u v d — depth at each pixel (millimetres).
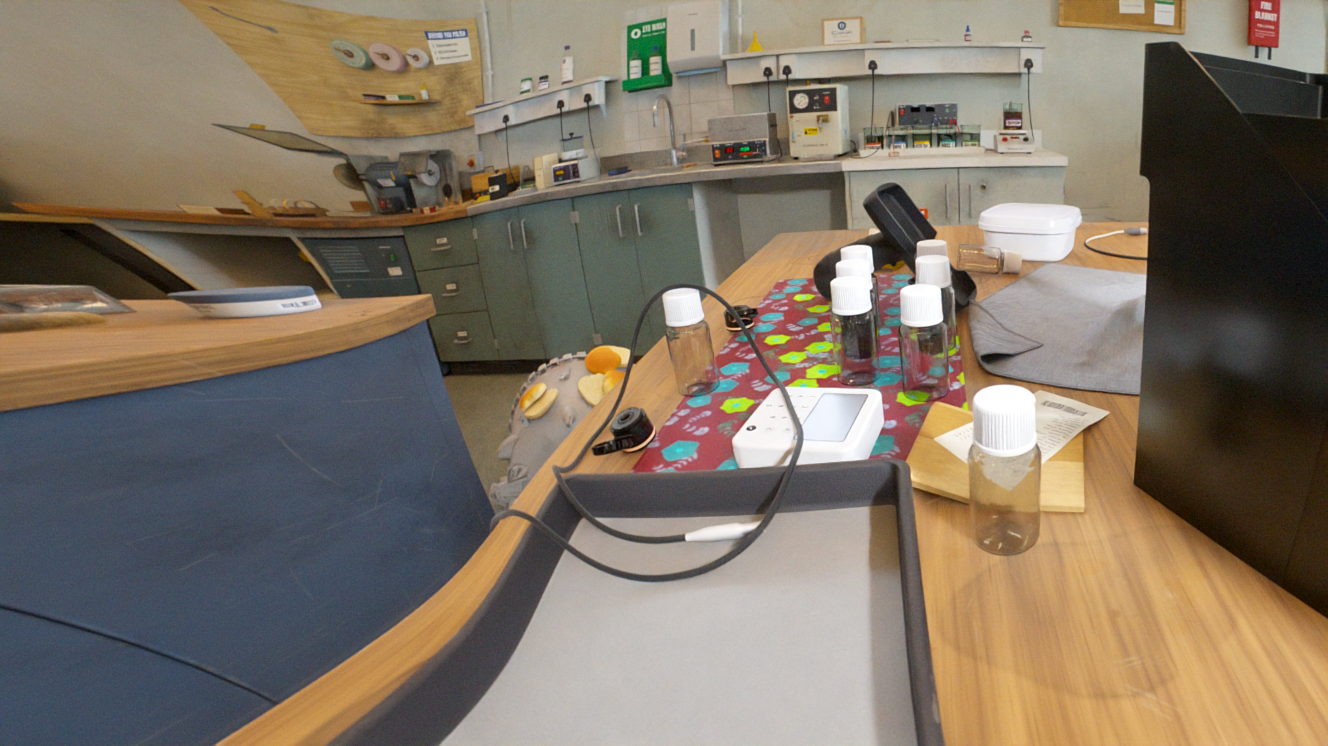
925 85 2743
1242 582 278
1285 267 240
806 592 261
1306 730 190
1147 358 329
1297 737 187
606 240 2196
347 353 798
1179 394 312
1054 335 600
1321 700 203
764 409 388
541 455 1068
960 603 269
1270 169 236
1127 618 260
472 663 163
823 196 2854
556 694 171
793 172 2214
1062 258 892
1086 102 2882
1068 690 222
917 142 2465
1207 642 243
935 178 2338
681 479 300
